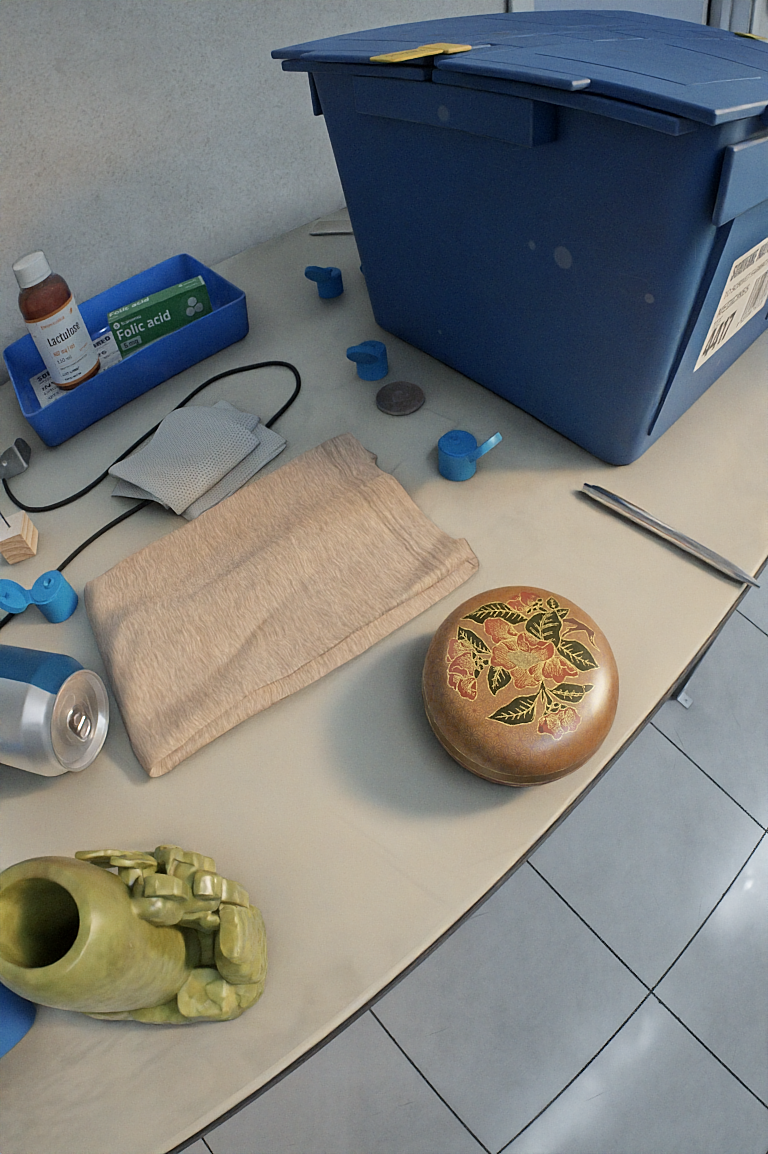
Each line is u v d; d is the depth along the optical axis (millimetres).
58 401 473
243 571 366
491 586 368
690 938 941
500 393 467
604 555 373
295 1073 882
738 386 465
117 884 187
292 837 289
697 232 256
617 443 396
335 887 273
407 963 249
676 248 266
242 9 516
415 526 392
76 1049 227
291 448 462
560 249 325
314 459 425
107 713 326
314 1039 231
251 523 403
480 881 268
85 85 472
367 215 448
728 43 376
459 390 485
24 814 304
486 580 371
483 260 384
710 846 1037
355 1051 901
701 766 1137
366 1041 910
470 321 439
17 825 300
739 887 978
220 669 340
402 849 281
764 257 345
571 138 267
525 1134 782
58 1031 232
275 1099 854
